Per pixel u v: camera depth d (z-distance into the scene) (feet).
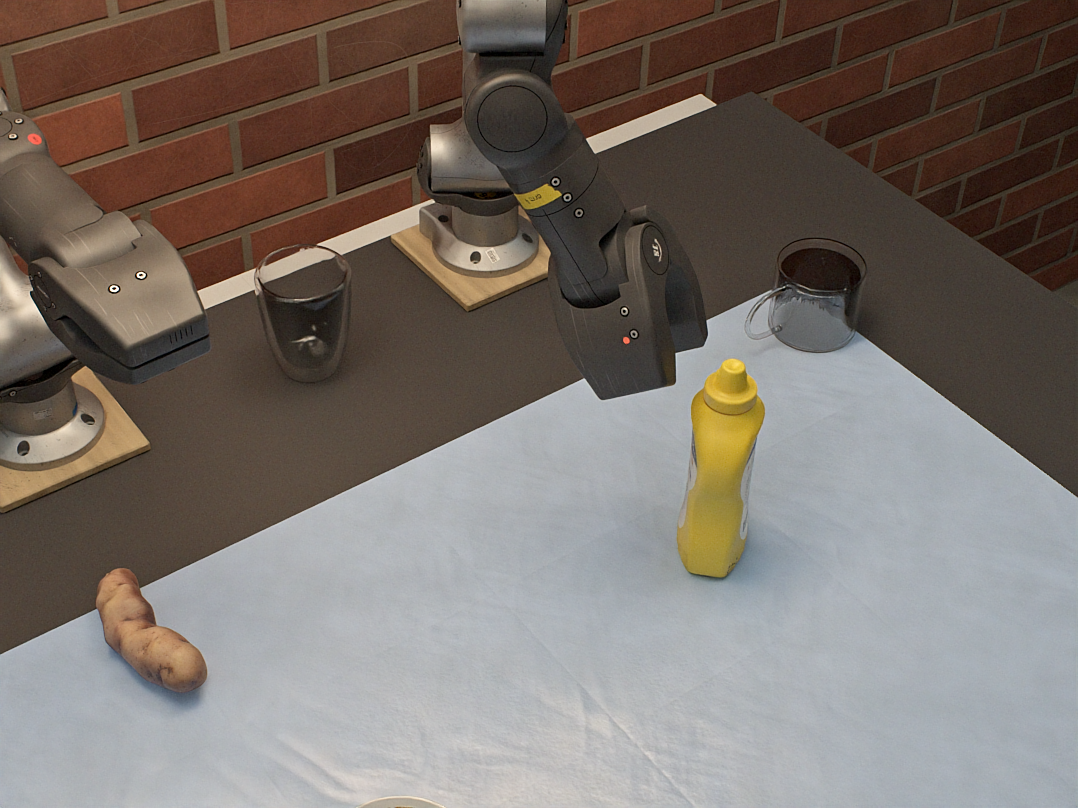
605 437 4.915
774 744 4.123
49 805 3.938
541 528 4.639
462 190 5.275
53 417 4.695
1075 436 4.978
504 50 3.796
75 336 3.764
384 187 6.579
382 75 6.251
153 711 4.145
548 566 4.535
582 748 4.099
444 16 6.258
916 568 4.567
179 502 4.678
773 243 5.641
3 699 4.160
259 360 5.130
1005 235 9.468
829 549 4.610
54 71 5.465
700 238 5.650
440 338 5.230
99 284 3.664
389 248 5.563
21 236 3.862
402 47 6.229
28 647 4.283
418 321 5.288
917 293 5.462
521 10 3.706
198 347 3.721
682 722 4.165
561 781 4.026
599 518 4.673
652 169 5.944
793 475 4.820
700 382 5.106
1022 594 4.507
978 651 4.358
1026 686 4.277
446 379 5.089
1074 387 5.140
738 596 4.475
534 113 3.815
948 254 5.622
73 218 3.807
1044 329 5.343
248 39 5.822
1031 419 5.028
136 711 4.144
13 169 3.947
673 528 4.652
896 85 8.088
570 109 6.917
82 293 3.640
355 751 4.074
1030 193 9.362
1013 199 9.296
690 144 6.067
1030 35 8.485
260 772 4.022
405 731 4.122
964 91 8.438
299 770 4.029
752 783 4.037
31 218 3.845
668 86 7.175
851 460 4.872
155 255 3.743
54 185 3.902
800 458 4.872
